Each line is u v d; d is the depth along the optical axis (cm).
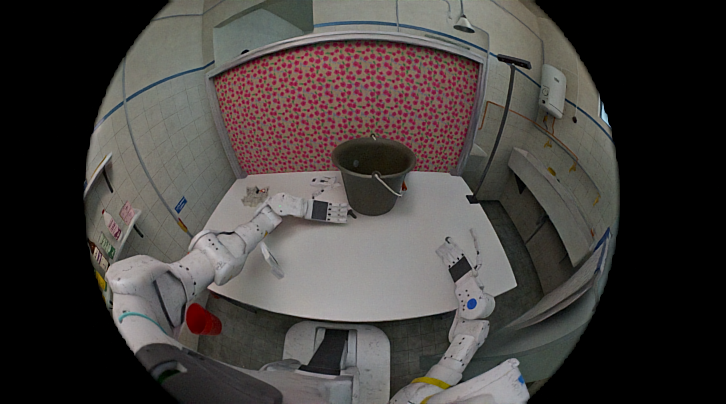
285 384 10.1
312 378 17.8
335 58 54.7
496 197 171.8
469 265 39.1
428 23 63.3
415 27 67.4
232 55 104.2
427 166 90.7
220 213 72.1
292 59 53.8
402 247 57.7
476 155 92.8
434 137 78.2
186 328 54.0
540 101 59.0
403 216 68.6
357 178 54.9
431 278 47.7
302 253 57.0
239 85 58.8
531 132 100.1
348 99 68.0
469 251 53.1
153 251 49.1
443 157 85.8
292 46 47.5
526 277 90.1
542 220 85.9
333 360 36.9
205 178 110.6
